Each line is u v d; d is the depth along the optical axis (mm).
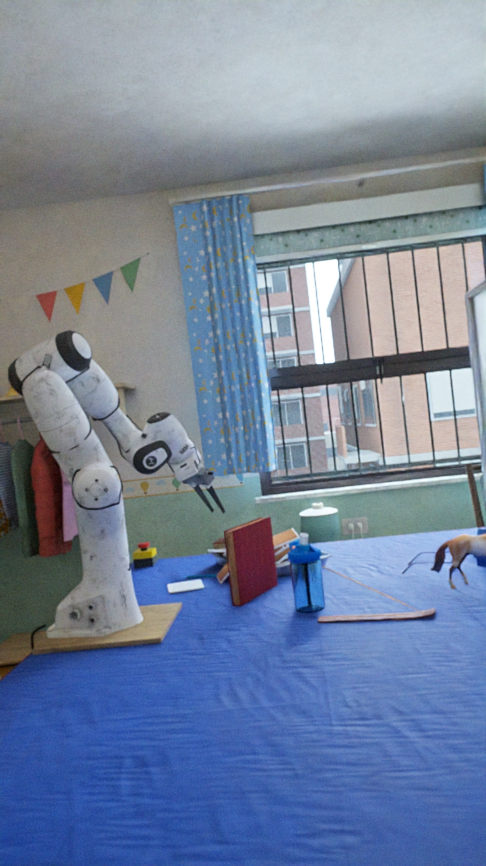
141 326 3171
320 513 2886
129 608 1613
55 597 3228
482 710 1007
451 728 962
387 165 3090
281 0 1840
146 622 1628
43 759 1009
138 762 965
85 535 1594
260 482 3190
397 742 939
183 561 2404
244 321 2968
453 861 688
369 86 2378
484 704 1026
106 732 1075
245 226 2984
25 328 3202
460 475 3129
